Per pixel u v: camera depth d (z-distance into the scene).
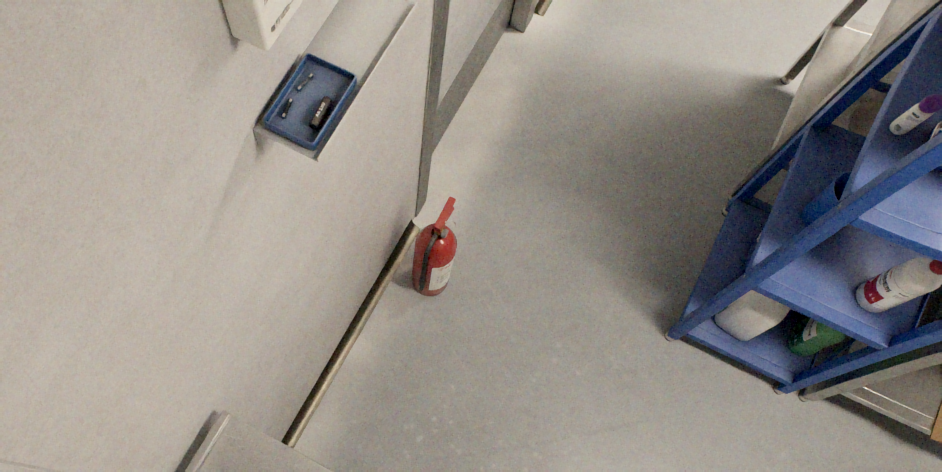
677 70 2.585
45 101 0.600
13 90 0.562
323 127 0.960
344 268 1.863
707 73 2.579
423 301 2.363
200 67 0.792
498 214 2.444
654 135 2.513
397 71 1.465
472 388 2.277
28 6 0.535
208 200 0.963
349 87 0.977
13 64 0.549
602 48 2.618
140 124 0.741
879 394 2.042
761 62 2.587
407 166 1.968
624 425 2.234
